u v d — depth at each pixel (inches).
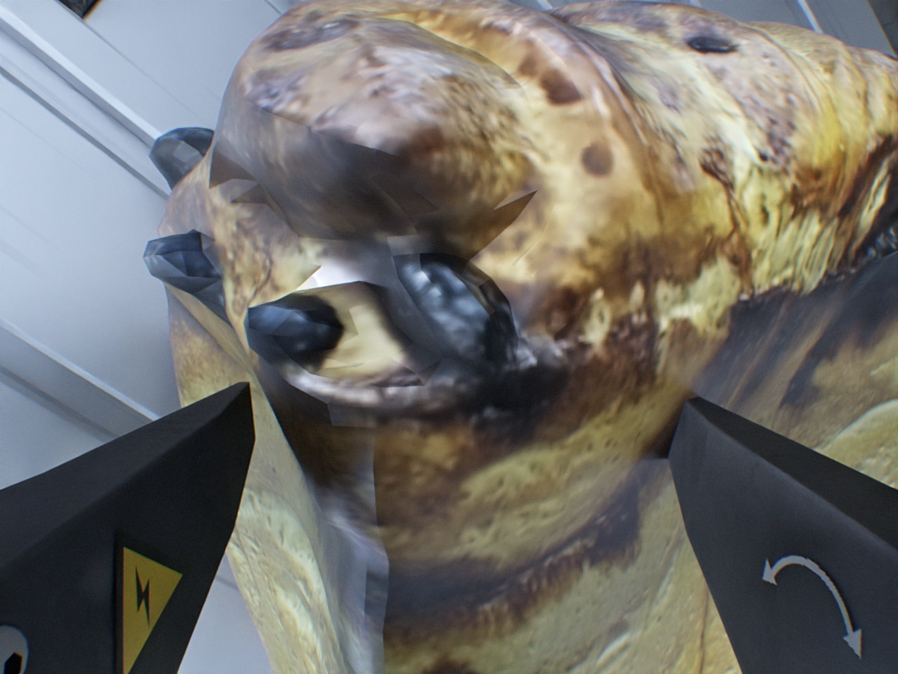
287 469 4.82
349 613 3.54
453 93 2.92
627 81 3.40
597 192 3.08
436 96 2.85
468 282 3.00
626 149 3.12
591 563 4.07
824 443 5.56
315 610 4.85
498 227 3.09
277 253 3.37
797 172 3.82
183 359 5.70
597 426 3.53
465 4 3.70
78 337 5.74
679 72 3.76
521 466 3.30
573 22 4.88
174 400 6.19
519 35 3.39
